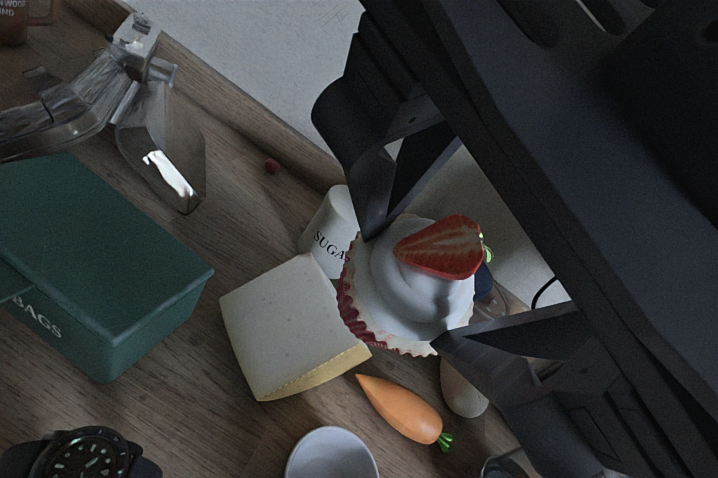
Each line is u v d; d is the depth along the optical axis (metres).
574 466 0.070
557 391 0.071
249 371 0.278
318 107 0.084
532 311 0.116
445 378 0.430
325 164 0.570
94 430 0.173
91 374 0.237
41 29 0.470
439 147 0.111
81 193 0.256
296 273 0.317
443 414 0.412
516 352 0.117
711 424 0.050
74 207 0.246
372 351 0.417
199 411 0.269
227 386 0.294
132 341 0.228
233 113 0.567
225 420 0.275
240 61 0.542
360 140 0.080
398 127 0.079
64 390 0.229
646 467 0.059
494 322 0.126
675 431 0.053
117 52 0.398
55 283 0.206
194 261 0.274
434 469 0.353
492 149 0.057
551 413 0.071
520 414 0.073
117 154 0.398
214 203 0.435
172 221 0.379
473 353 0.111
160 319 0.248
